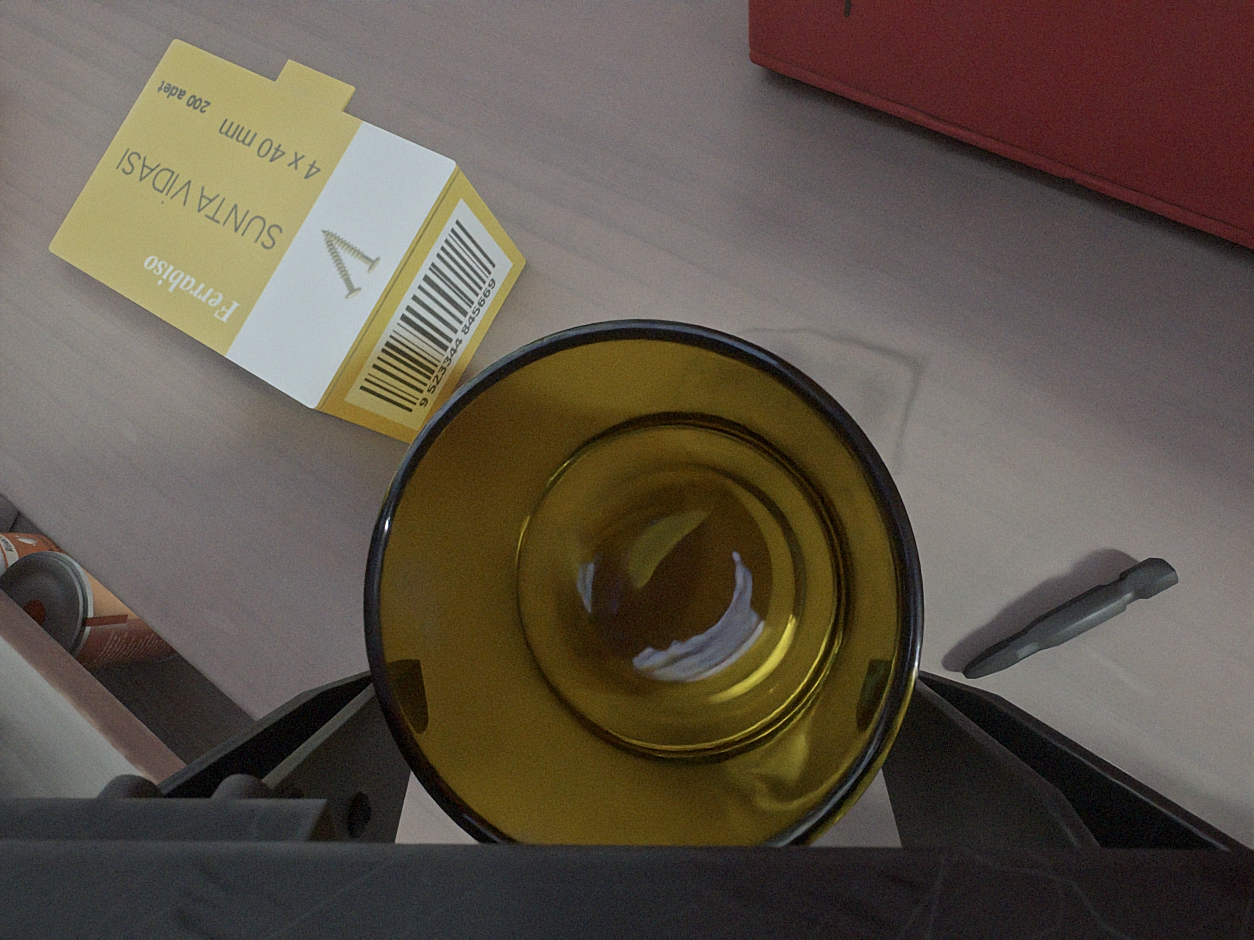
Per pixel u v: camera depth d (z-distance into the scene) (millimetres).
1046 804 63
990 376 160
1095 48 125
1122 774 77
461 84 205
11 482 217
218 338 150
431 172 145
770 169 180
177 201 158
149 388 211
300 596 189
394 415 168
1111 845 78
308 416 197
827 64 165
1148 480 150
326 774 75
